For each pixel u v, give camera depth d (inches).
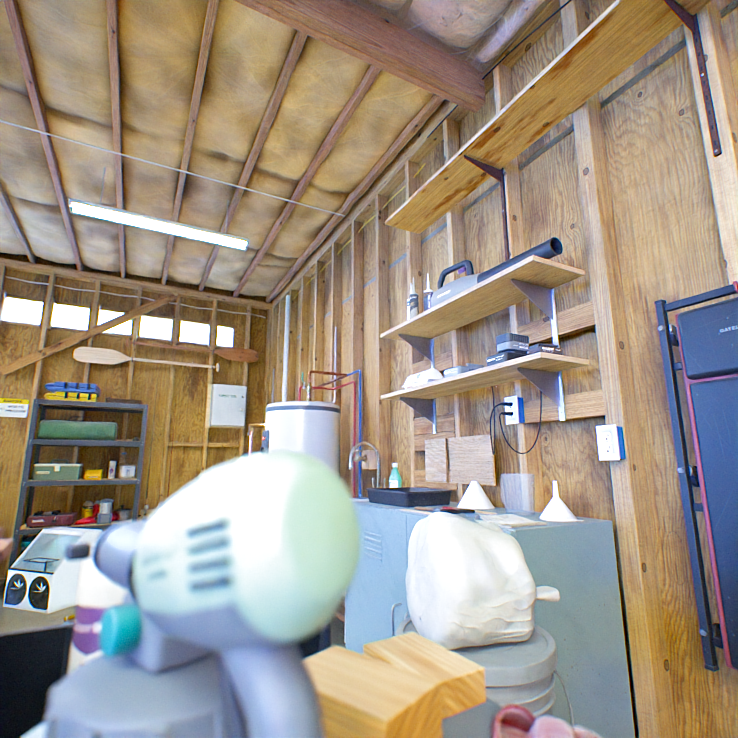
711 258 52.80
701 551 50.95
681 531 52.96
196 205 141.18
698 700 49.87
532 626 32.97
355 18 75.33
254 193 134.40
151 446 183.34
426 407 92.26
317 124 107.58
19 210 143.66
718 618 48.92
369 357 129.90
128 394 185.16
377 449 107.86
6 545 16.04
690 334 48.12
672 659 52.56
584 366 66.60
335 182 128.78
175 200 136.60
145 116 104.84
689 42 53.95
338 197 137.24
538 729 14.73
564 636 49.43
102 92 98.69
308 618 7.84
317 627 8.24
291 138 112.28
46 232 155.22
